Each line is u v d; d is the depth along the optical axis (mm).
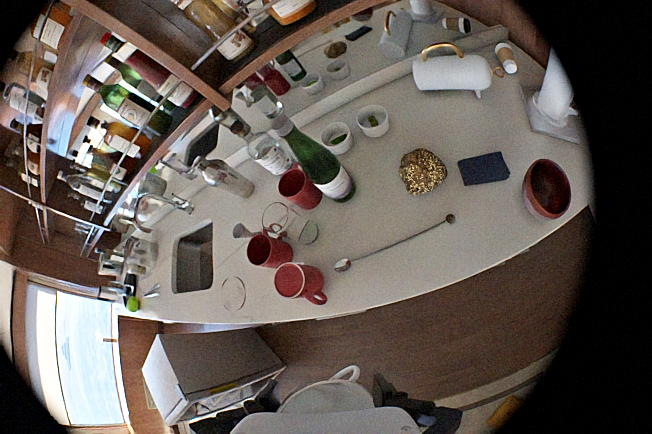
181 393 677
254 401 110
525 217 244
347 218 503
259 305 560
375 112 529
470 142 363
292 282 424
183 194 967
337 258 483
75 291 1639
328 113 655
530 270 607
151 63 350
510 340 545
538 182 221
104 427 928
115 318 1888
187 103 458
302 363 1246
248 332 1476
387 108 530
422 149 410
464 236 328
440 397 655
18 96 216
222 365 1008
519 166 271
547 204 200
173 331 2197
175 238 974
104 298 1272
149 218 1132
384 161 491
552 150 206
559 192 170
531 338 446
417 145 448
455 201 359
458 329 790
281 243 531
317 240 530
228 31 321
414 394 759
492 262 273
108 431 912
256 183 738
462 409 521
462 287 869
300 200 519
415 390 769
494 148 320
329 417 76
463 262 314
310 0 273
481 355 630
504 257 258
